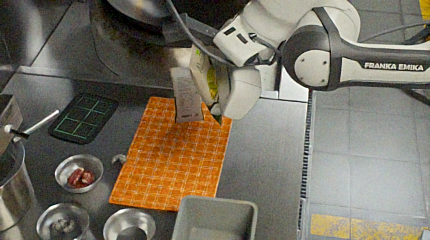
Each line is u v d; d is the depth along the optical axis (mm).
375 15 3347
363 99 2798
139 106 1566
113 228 1250
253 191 1344
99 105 1564
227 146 1453
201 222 1247
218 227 1249
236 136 1479
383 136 2609
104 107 1558
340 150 2545
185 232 1214
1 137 773
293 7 878
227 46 907
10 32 1631
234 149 1445
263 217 1289
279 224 1274
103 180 1371
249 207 1196
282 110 1552
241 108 961
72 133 1484
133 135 1483
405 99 2797
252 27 919
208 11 1869
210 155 1424
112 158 1413
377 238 2201
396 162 2491
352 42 825
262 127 1504
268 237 1249
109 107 1558
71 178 1346
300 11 888
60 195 1337
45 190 1349
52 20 1898
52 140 1471
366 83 834
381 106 2760
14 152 1287
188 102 1442
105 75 1666
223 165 1405
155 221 1282
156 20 1827
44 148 1450
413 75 815
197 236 1247
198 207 1219
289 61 842
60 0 1944
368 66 815
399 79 823
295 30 863
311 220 2264
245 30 928
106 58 1742
